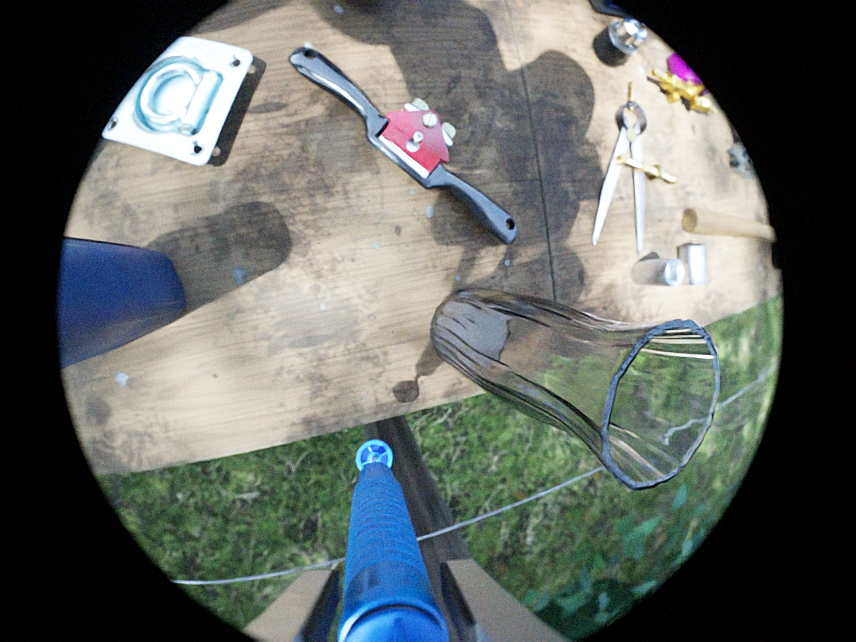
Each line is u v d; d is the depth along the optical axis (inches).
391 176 10.79
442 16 10.55
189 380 9.91
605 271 13.25
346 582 3.00
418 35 10.44
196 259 9.61
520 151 11.79
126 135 8.02
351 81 9.45
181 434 9.99
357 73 10.14
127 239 9.00
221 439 10.33
